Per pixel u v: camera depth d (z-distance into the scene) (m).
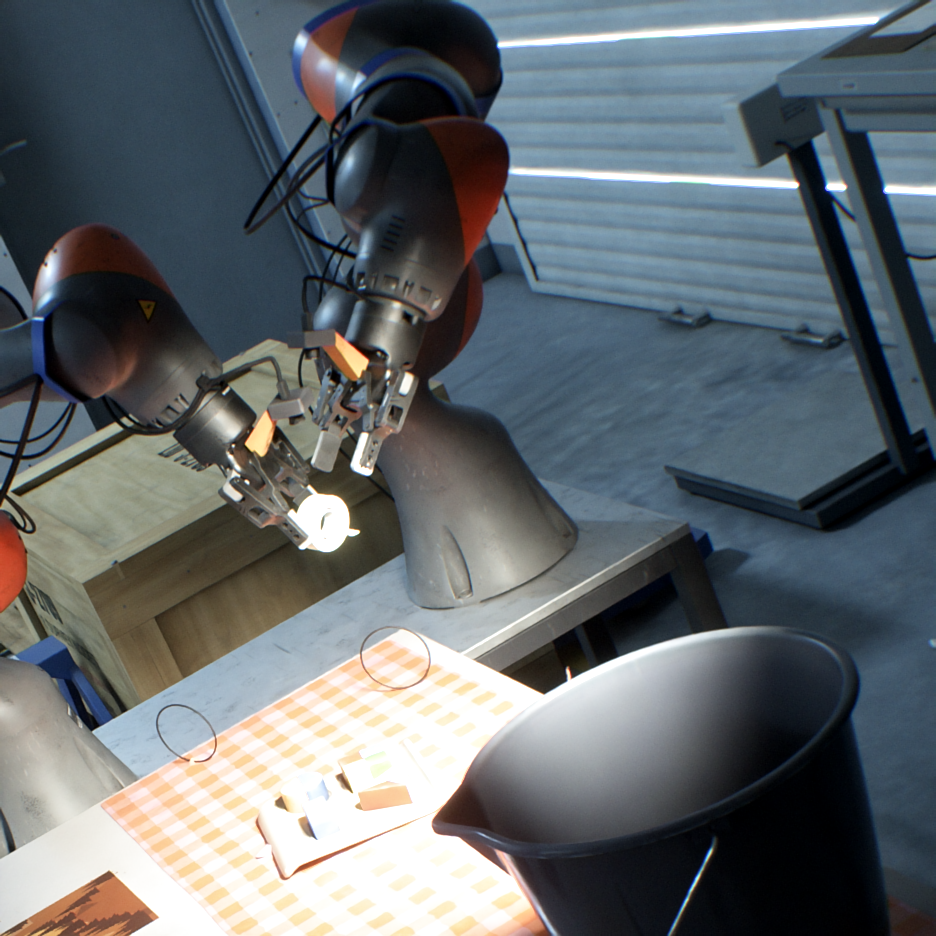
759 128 4.291
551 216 6.650
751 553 4.676
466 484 3.010
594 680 1.882
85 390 2.239
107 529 4.402
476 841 1.758
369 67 2.491
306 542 2.311
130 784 2.983
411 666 2.783
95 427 7.166
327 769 2.627
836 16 4.917
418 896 2.275
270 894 2.417
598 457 5.531
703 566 3.011
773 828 1.638
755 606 4.454
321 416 2.377
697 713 1.881
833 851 1.676
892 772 3.709
